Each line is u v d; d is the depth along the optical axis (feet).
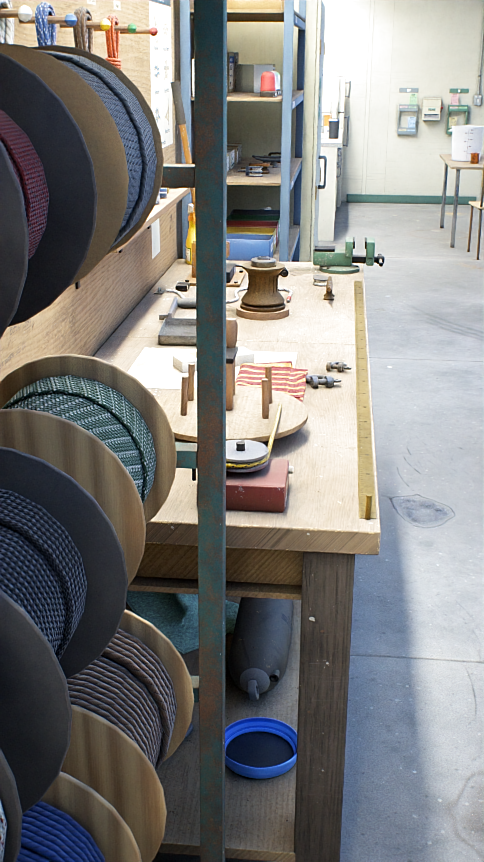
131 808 4.545
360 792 7.996
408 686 9.347
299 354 8.978
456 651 9.911
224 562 5.340
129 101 4.114
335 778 6.280
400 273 27.387
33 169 3.078
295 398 7.259
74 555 3.603
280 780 7.159
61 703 2.945
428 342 20.728
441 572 11.435
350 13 38.507
